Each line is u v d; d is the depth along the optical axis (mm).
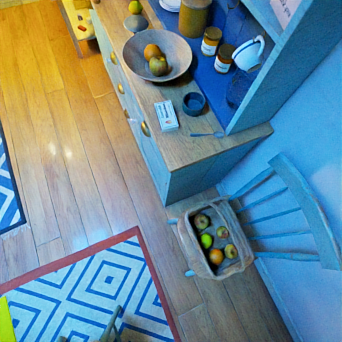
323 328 1018
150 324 1314
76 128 1746
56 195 1547
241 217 1144
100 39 1508
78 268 1389
